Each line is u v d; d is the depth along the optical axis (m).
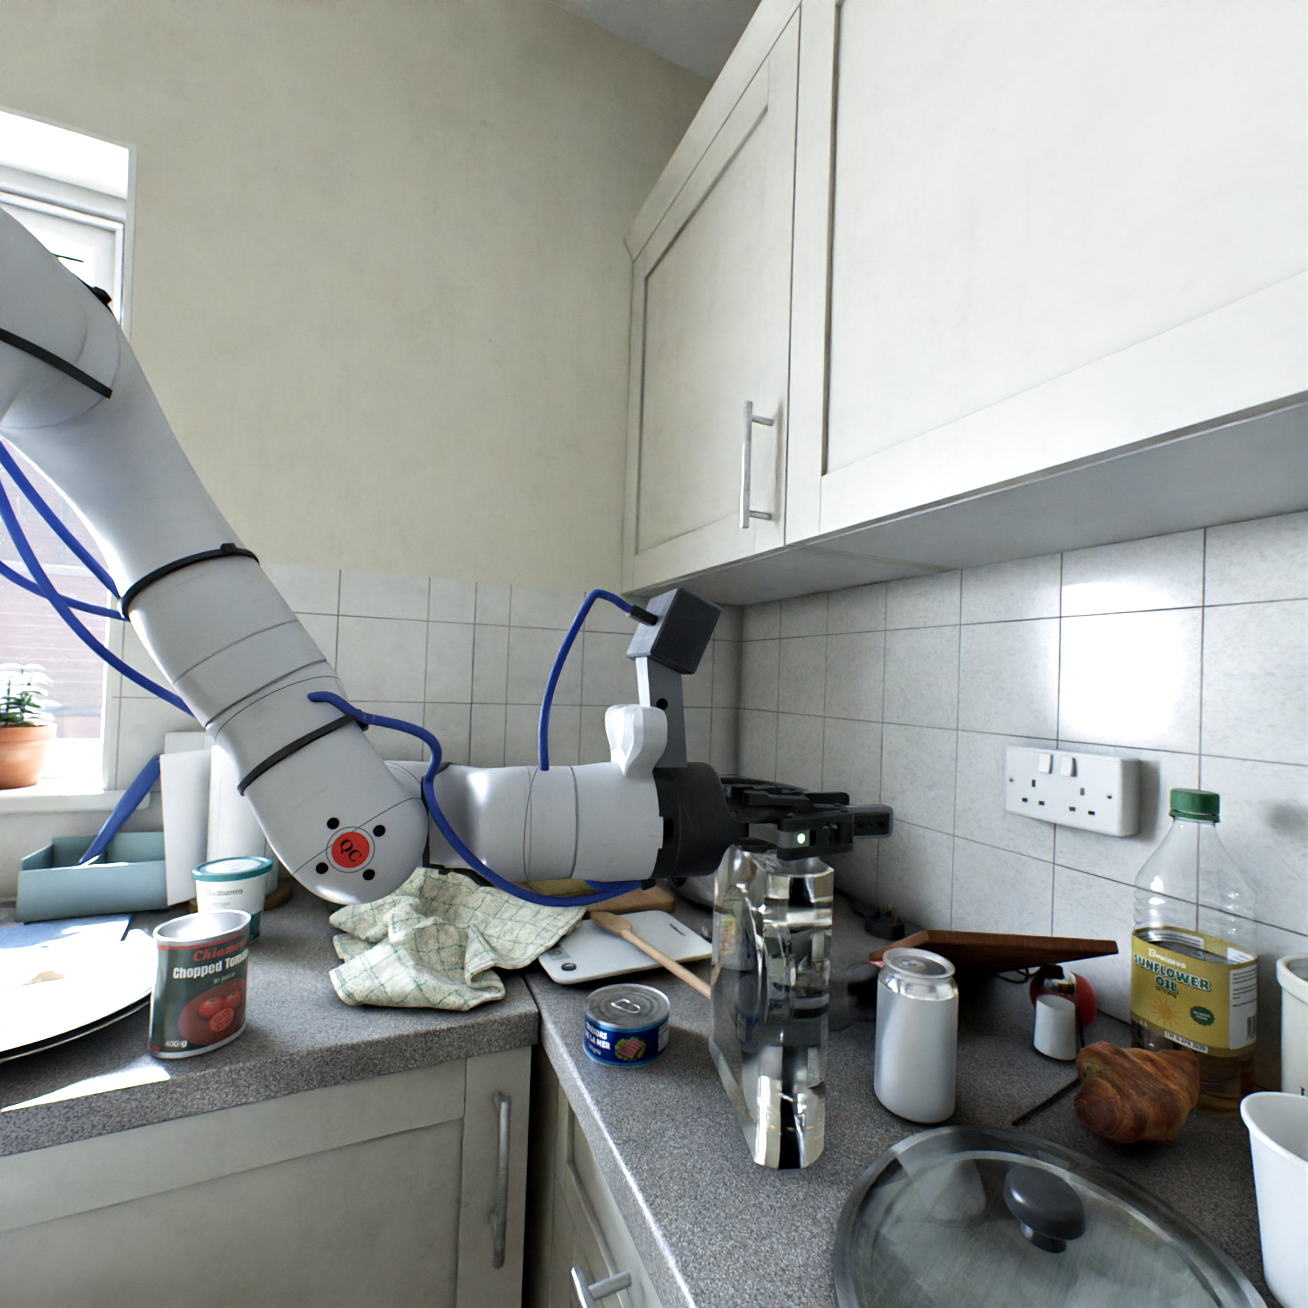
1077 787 0.738
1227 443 0.446
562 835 0.378
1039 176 0.534
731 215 1.014
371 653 1.175
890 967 0.557
